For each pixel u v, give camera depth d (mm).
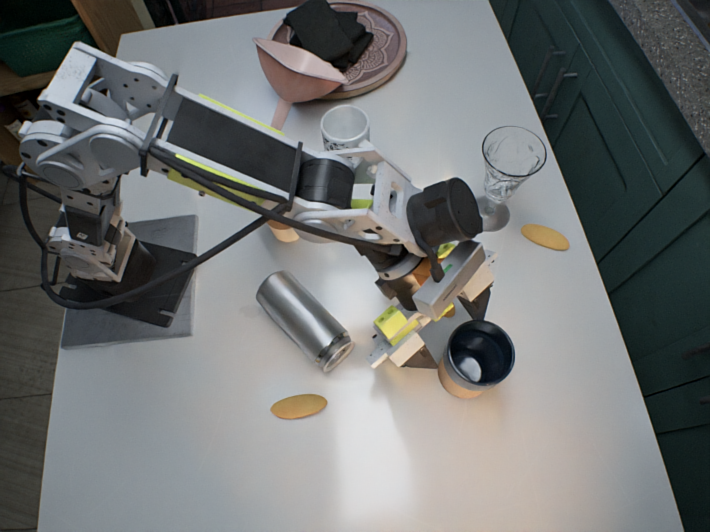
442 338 667
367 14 963
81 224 478
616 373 629
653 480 565
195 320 701
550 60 1059
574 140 1012
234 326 694
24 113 1591
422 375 646
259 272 731
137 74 352
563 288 690
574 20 912
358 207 483
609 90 837
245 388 651
